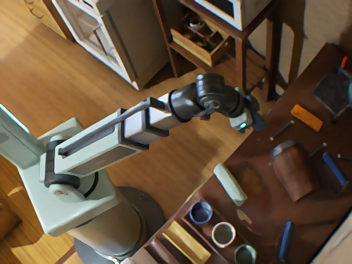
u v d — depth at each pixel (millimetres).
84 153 1286
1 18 3113
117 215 1794
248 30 1495
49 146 1457
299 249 1277
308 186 1210
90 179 1526
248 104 981
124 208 1878
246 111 979
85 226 1647
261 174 1389
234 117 993
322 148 1323
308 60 1664
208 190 1443
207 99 930
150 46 2284
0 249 2602
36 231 2554
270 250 1314
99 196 1542
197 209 1417
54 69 2816
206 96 926
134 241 2165
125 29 2049
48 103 2759
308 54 1628
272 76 2078
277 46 1806
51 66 2831
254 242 1341
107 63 2487
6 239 2606
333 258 749
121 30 2035
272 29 1651
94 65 2720
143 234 2230
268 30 1681
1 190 2708
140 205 2333
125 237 2020
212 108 938
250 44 2014
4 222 2473
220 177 1402
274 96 2216
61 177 1407
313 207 1293
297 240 1287
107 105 2613
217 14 1536
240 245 1350
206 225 1385
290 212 1320
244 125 992
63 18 2399
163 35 2131
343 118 1319
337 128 1320
